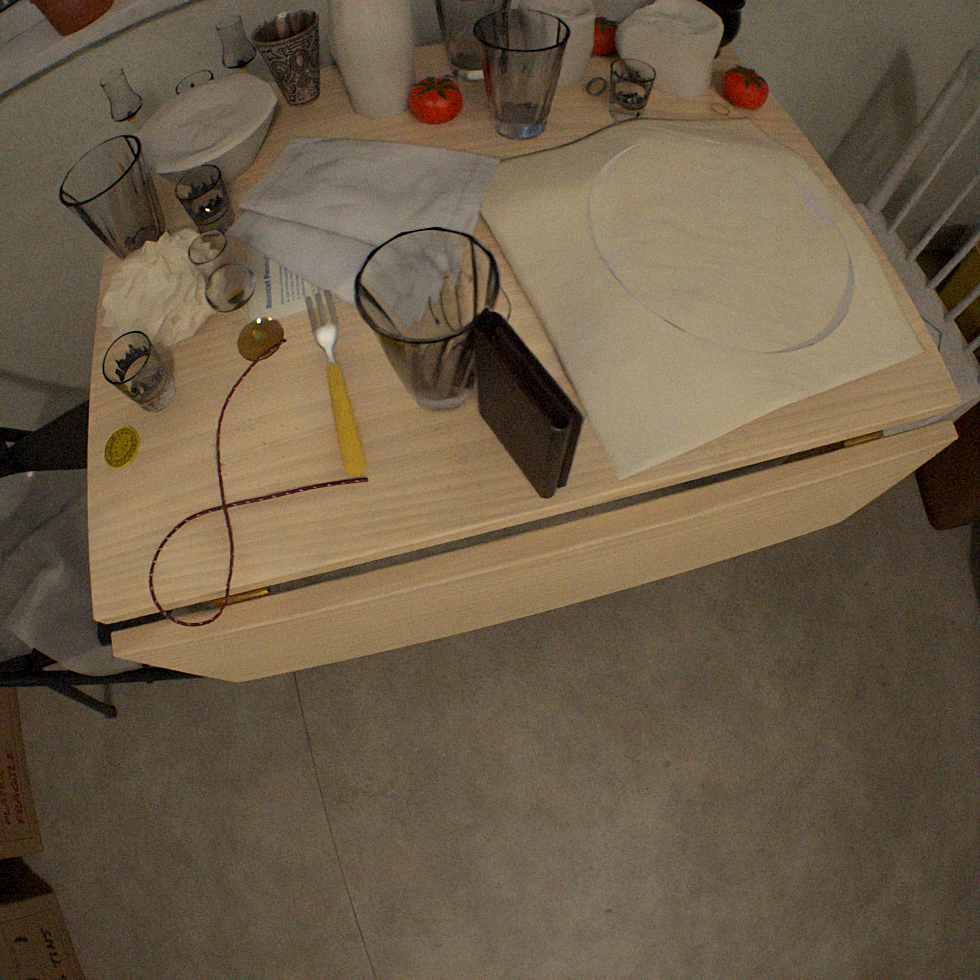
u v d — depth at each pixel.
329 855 1.036
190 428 0.486
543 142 0.580
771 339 0.481
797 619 1.161
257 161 0.582
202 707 1.118
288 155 0.580
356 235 0.527
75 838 1.017
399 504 0.464
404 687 1.135
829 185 0.573
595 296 0.500
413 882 1.023
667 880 1.016
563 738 1.105
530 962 0.971
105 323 0.466
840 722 1.095
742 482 0.495
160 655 0.486
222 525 0.461
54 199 0.730
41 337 0.993
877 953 0.927
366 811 1.064
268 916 0.992
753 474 0.498
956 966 0.884
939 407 0.490
